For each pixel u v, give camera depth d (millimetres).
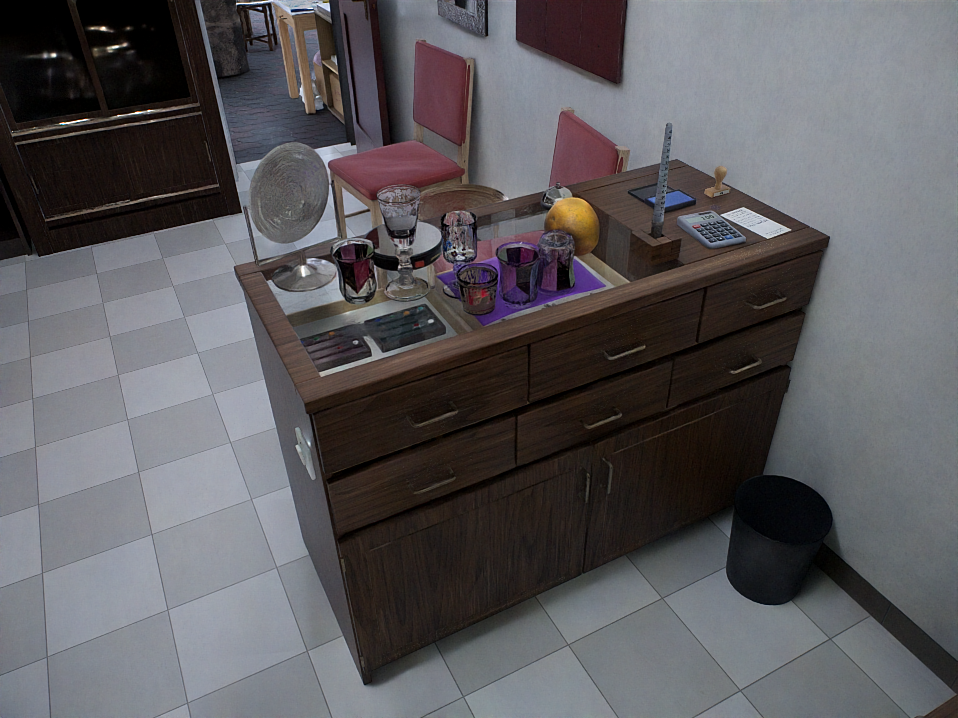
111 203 3800
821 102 1694
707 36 1941
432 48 3250
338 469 1440
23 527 2325
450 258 1537
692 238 1780
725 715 1799
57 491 2445
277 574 2160
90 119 3556
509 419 1591
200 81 3669
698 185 2021
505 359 1493
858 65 1588
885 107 1561
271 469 2504
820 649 1932
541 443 1678
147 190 3823
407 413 1447
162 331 3183
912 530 1809
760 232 1794
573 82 2533
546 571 1947
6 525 2333
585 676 1887
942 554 1752
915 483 1762
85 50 3390
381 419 1425
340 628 2003
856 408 1855
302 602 2082
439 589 1776
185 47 3568
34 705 1859
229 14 5977
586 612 2036
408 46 3696
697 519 2176
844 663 1899
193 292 3435
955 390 1603
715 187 1957
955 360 1583
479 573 1817
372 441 1443
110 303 3374
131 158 3712
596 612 2035
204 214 4015
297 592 2109
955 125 1443
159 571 2178
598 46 2314
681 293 1633
